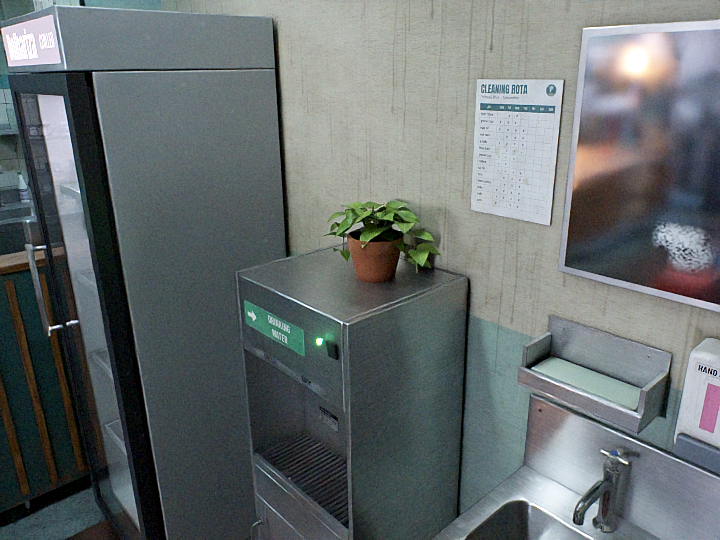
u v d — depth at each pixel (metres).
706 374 0.973
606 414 1.102
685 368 1.086
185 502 1.948
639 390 1.142
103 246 1.563
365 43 1.509
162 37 1.539
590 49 1.061
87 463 2.309
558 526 1.252
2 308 2.171
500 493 1.326
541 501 1.299
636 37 0.998
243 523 2.150
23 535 2.359
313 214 1.857
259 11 1.820
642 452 1.176
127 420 1.732
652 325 1.114
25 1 3.611
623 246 1.101
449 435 1.536
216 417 1.952
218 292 1.842
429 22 1.341
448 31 1.307
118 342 1.656
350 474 1.298
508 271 1.338
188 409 1.869
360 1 1.488
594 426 1.246
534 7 1.143
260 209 1.876
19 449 2.326
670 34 0.958
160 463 1.845
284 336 1.374
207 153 1.705
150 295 1.688
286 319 1.350
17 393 2.279
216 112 1.694
